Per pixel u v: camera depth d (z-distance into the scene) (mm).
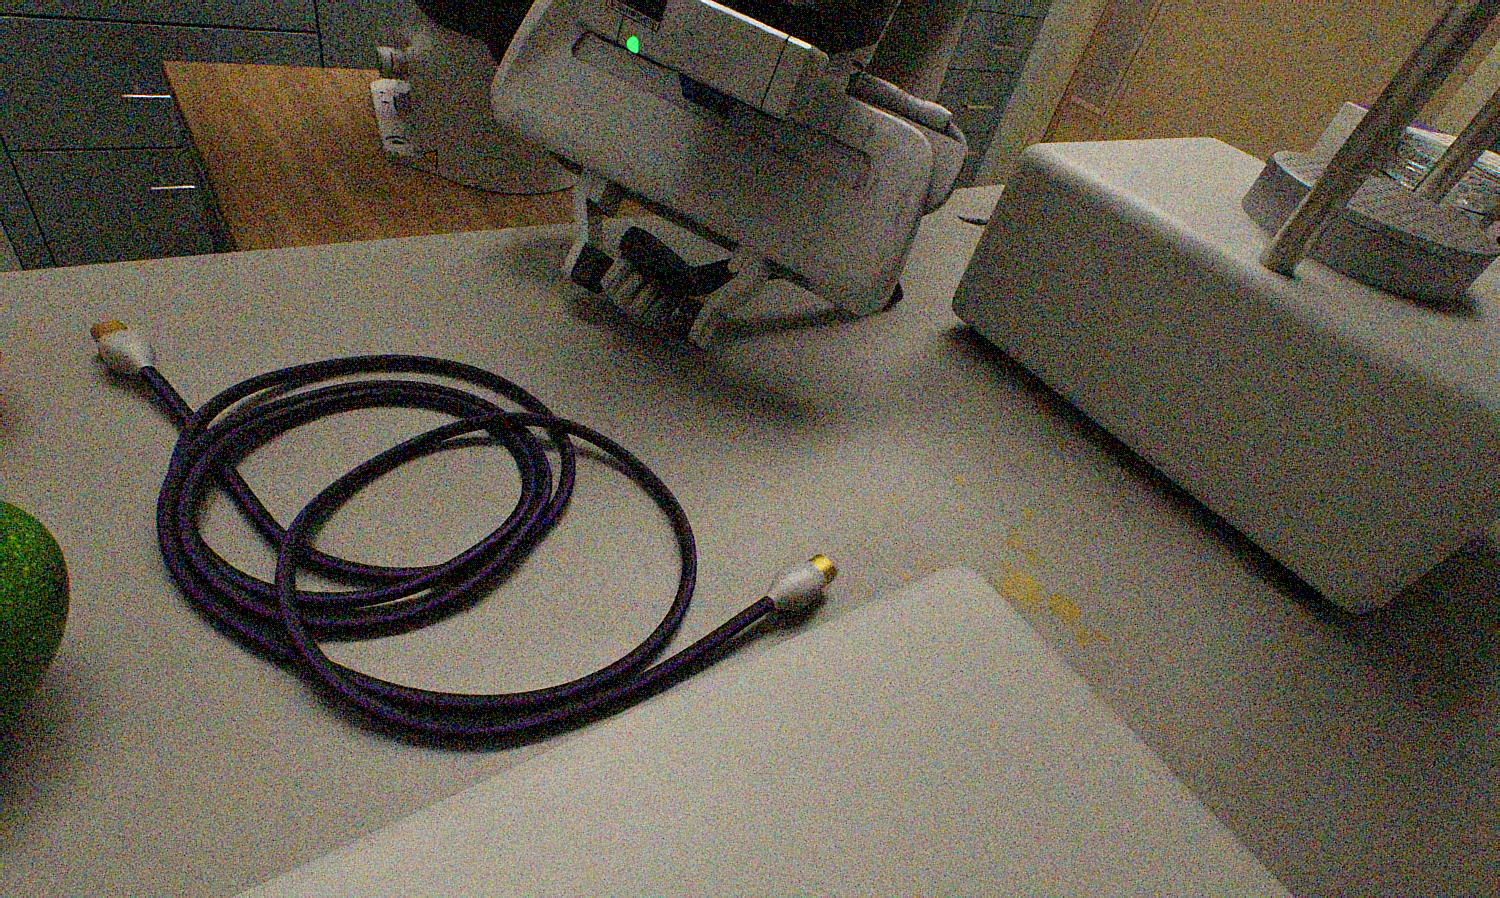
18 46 1080
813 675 98
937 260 492
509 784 80
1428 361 270
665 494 270
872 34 311
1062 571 300
